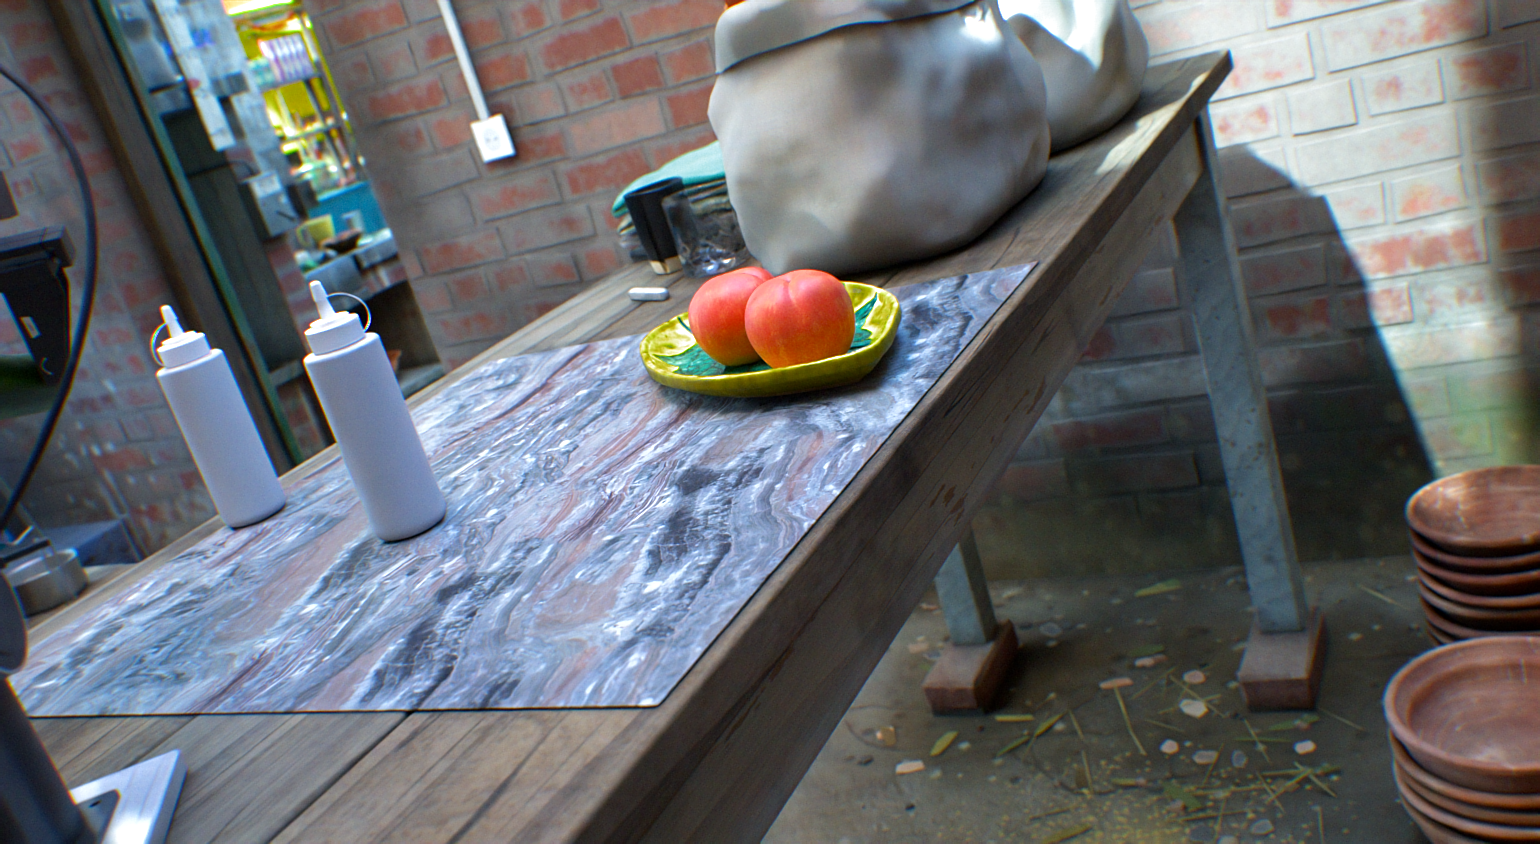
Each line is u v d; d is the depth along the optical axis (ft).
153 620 3.383
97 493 13.682
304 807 2.244
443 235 10.517
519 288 10.404
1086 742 7.564
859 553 2.763
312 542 3.595
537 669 2.442
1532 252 7.395
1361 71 7.398
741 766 2.603
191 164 15.665
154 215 12.524
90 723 2.876
